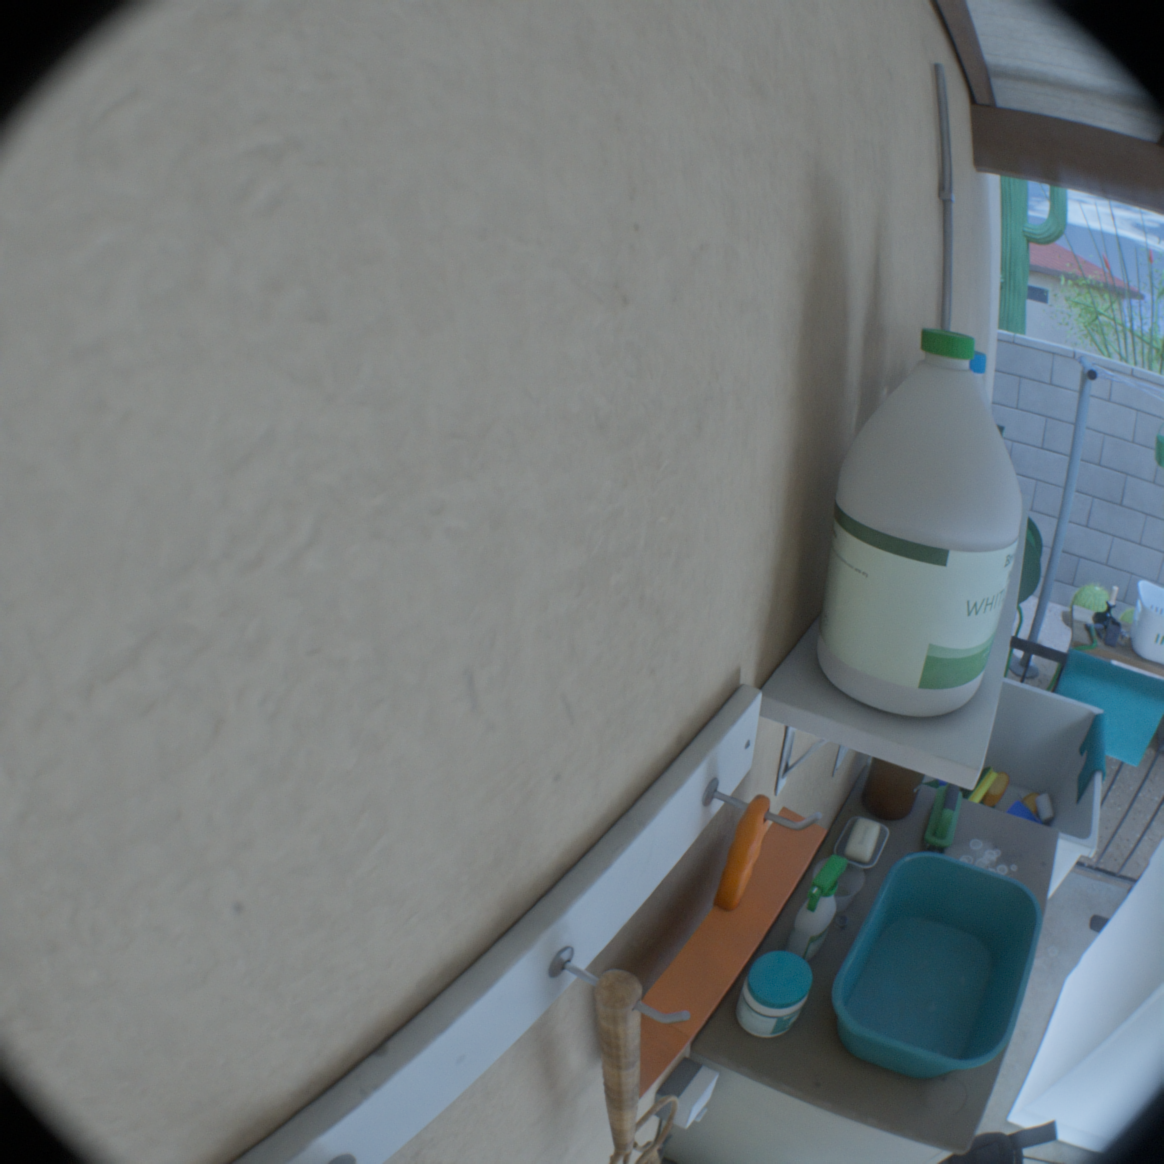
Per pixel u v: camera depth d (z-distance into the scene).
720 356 0.356
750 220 0.347
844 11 0.403
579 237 0.239
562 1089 0.489
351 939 0.237
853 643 0.504
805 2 0.340
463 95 0.173
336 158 0.149
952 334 0.422
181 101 0.106
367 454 0.193
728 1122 0.964
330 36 0.128
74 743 0.133
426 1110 0.278
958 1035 0.786
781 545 0.514
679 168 0.277
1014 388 3.342
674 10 0.235
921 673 0.474
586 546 0.300
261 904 0.196
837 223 0.468
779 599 0.543
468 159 0.185
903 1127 0.670
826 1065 0.797
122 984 0.149
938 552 0.429
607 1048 0.348
